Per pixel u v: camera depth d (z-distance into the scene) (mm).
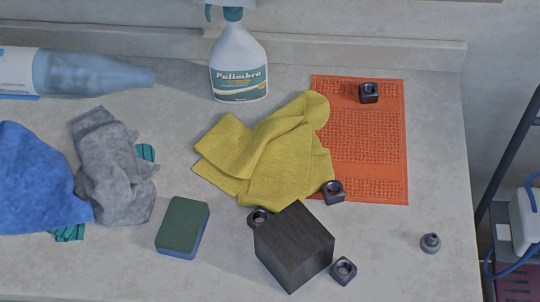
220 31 1266
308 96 1255
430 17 1204
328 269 1062
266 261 1040
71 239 1097
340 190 1112
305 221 1011
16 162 1155
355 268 1037
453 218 1110
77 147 1167
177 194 1144
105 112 1242
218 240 1093
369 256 1073
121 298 1040
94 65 1315
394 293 1037
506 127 1456
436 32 1234
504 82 1334
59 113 1248
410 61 1272
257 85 1212
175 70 1304
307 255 980
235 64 1160
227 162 1163
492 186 1458
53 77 1220
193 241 1058
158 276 1059
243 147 1180
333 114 1233
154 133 1218
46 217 1110
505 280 1588
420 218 1111
